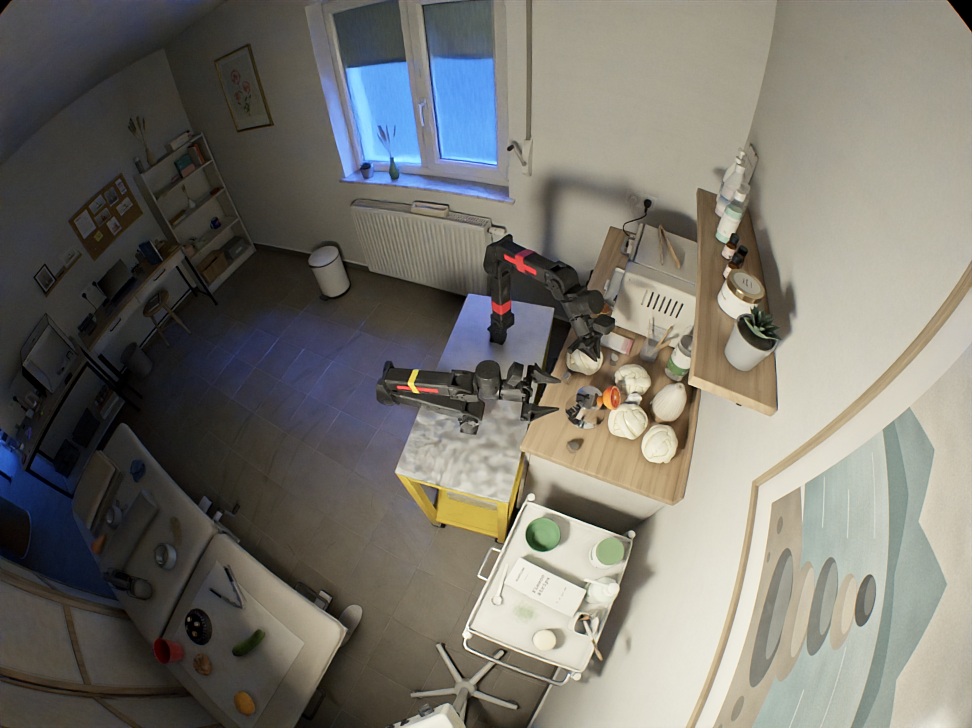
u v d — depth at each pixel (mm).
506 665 891
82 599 806
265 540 1810
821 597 266
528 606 946
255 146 2237
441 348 2500
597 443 1132
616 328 1385
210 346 2673
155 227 2384
